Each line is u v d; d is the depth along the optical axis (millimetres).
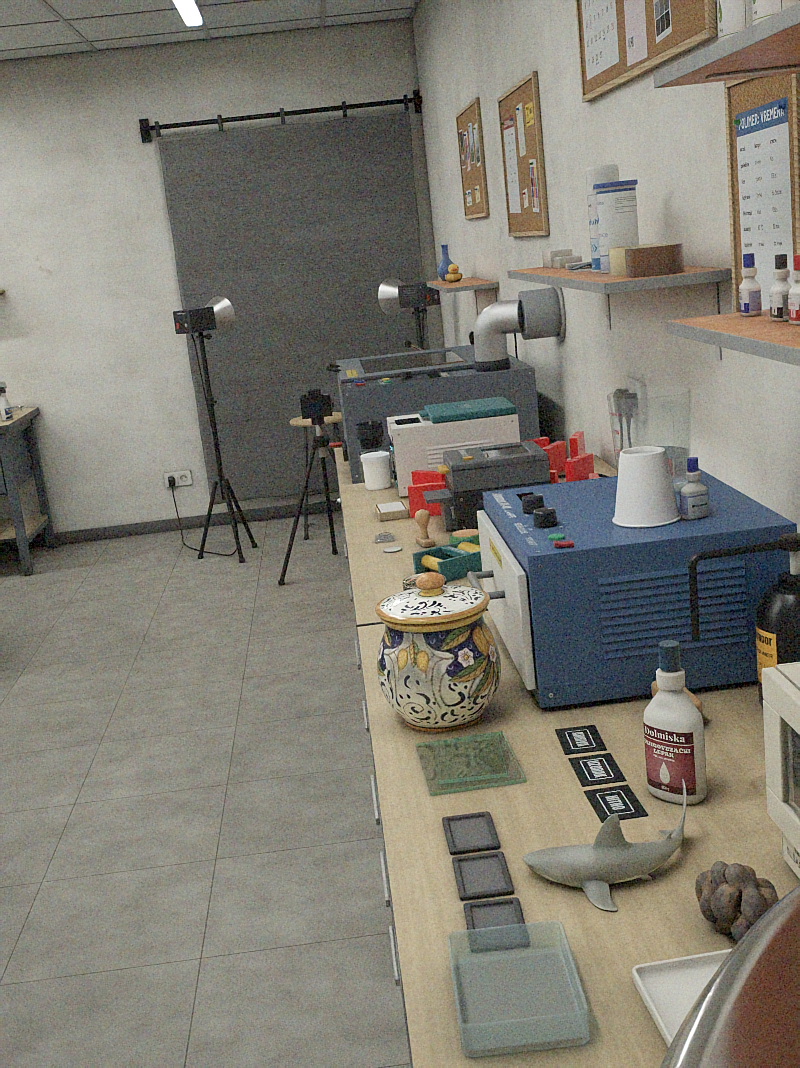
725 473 2178
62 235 6601
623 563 1514
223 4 5557
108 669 4722
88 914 2945
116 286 6682
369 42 6479
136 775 3714
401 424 3017
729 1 1470
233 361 6721
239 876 3044
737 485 2120
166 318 6740
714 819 1241
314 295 6667
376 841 3143
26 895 3068
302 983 2574
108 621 5363
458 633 1497
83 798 3594
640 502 1577
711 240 2100
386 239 6626
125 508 6971
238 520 7024
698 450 2322
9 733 4173
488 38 4135
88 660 4858
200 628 5113
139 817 3430
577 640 1533
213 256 6582
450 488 2545
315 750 3751
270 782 3561
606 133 2721
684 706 1257
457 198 5490
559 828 1258
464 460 2495
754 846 1181
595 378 3132
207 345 6692
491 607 1845
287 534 6613
